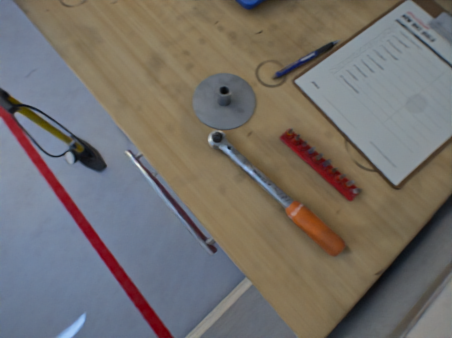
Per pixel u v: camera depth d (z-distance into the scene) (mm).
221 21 474
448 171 396
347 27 471
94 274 1191
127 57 452
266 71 444
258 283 352
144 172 482
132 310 1150
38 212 1268
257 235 370
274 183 391
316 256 362
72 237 1236
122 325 1134
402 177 390
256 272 356
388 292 348
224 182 391
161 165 398
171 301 1161
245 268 357
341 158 402
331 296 348
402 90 431
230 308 1026
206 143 408
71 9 481
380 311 329
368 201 383
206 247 445
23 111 908
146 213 1269
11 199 1285
